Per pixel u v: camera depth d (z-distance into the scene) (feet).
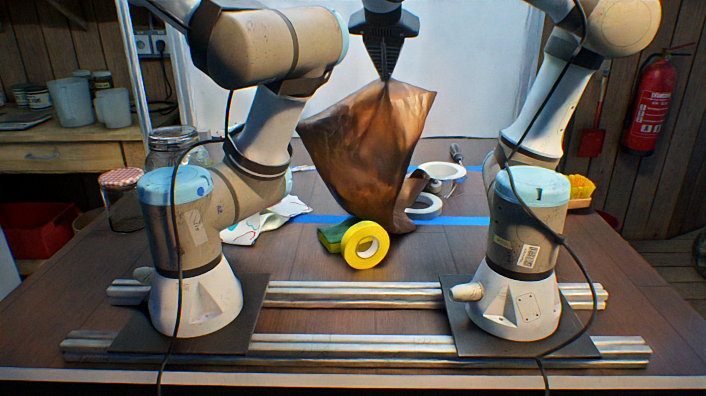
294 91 1.743
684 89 7.660
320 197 3.583
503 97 4.809
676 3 7.083
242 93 4.803
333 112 2.637
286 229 3.111
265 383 1.970
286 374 1.946
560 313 2.106
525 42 4.466
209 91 4.876
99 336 2.012
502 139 2.171
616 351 1.910
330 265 2.704
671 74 6.994
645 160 8.197
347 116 2.665
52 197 8.456
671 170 8.282
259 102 1.857
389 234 3.040
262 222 3.036
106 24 7.185
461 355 1.872
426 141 4.872
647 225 8.764
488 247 1.981
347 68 4.737
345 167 2.732
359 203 2.789
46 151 6.029
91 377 1.981
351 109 2.671
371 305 2.326
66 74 7.507
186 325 1.948
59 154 6.048
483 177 2.327
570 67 1.916
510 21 4.494
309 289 2.323
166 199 1.766
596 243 2.914
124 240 2.983
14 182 8.324
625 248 2.855
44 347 2.083
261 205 2.170
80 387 2.055
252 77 1.456
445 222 3.189
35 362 1.997
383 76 2.695
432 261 2.737
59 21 7.157
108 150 6.028
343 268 2.674
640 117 7.381
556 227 1.802
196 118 4.888
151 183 1.806
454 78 4.783
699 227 9.354
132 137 5.876
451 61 4.702
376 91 2.717
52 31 7.219
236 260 2.758
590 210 3.347
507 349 1.899
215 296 1.991
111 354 1.989
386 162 2.696
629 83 7.611
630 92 7.675
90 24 7.182
